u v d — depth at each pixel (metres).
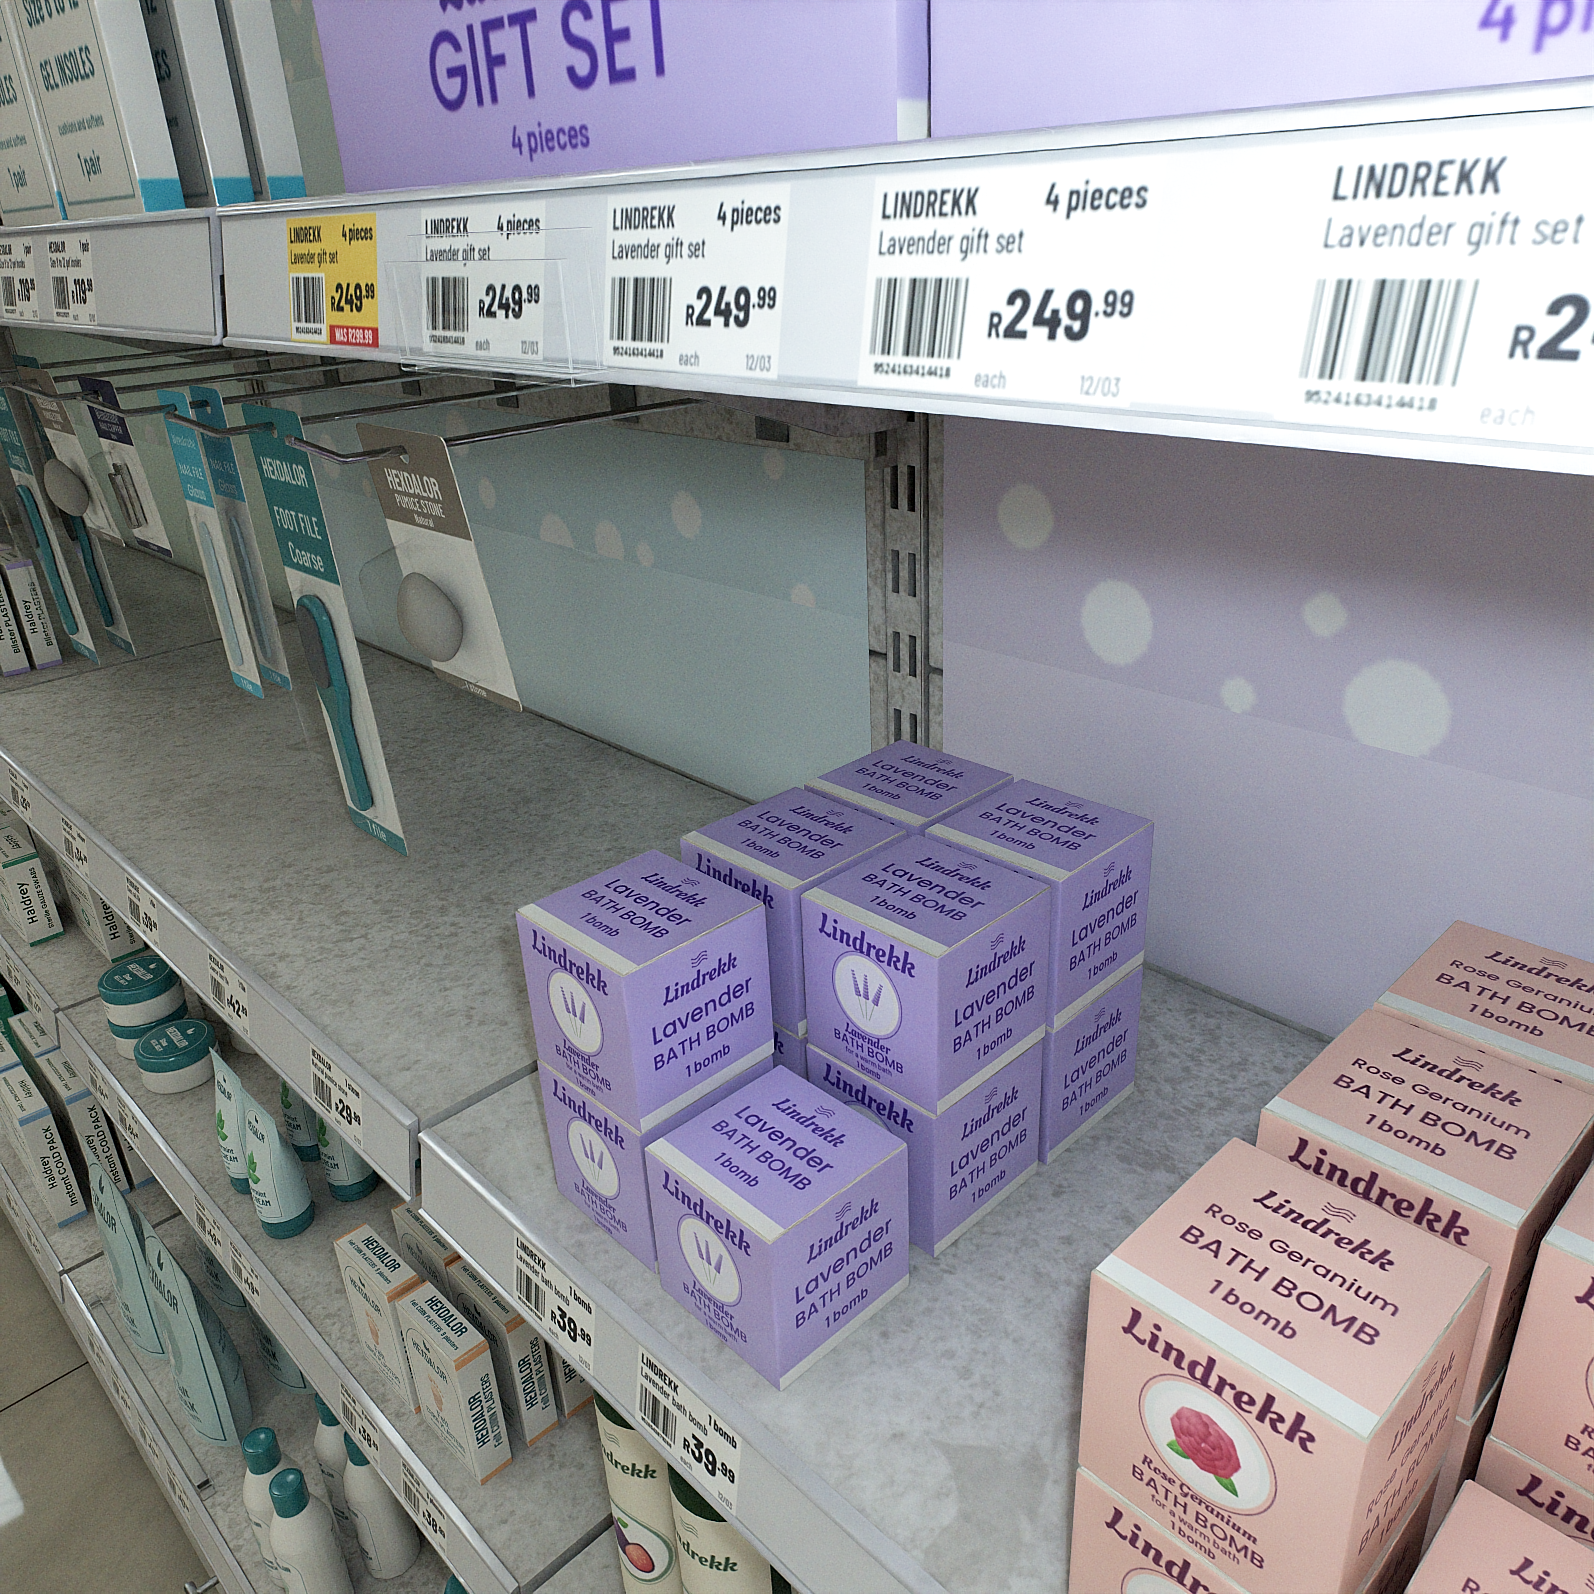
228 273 0.436
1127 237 0.198
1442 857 0.564
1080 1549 0.360
